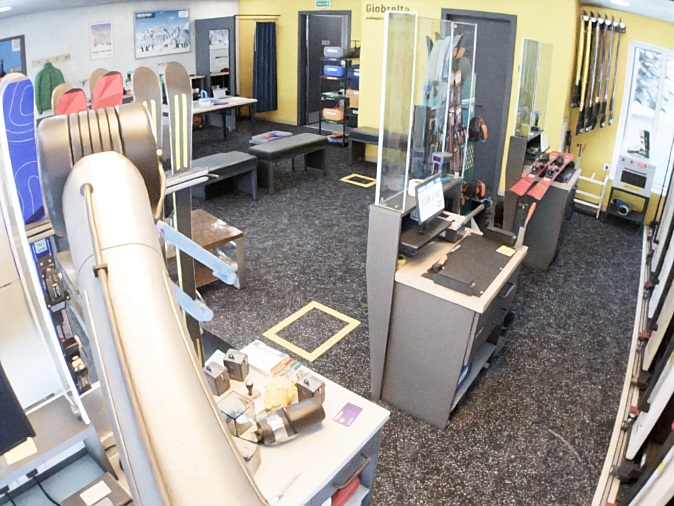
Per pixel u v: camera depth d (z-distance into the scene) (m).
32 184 1.208
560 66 4.288
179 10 7.214
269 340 2.812
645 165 4.097
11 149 1.110
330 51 6.416
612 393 2.298
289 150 5.060
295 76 8.026
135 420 0.246
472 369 2.369
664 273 2.674
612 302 3.190
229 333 2.859
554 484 1.788
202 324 2.931
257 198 4.927
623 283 3.453
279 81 8.300
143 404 0.258
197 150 6.812
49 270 1.317
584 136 4.863
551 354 2.668
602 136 4.713
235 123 7.789
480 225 3.940
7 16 4.864
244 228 4.277
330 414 1.215
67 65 5.979
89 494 0.781
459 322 1.891
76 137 0.360
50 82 5.747
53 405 0.891
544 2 4.102
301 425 1.107
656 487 1.100
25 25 5.157
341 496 1.283
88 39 6.097
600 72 4.140
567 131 4.890
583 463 1.874
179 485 0.232
